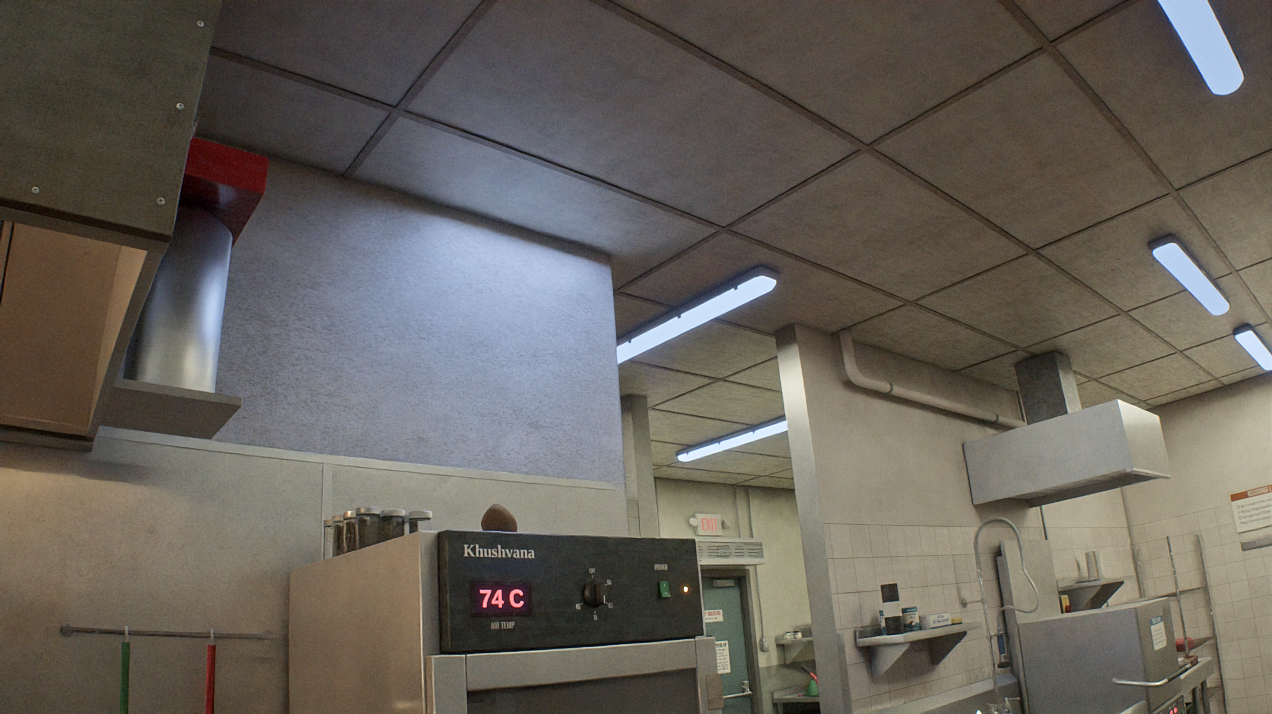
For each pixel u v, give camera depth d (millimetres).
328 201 2225
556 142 2221
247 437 1882
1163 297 3677
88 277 1441
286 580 1837
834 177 2493
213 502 1780
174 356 1460
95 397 1402
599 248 2847
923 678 3524
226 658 1686
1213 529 5500
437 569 1286
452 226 2487
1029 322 3886
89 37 794
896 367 4175
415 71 1884
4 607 1406
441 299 2380
